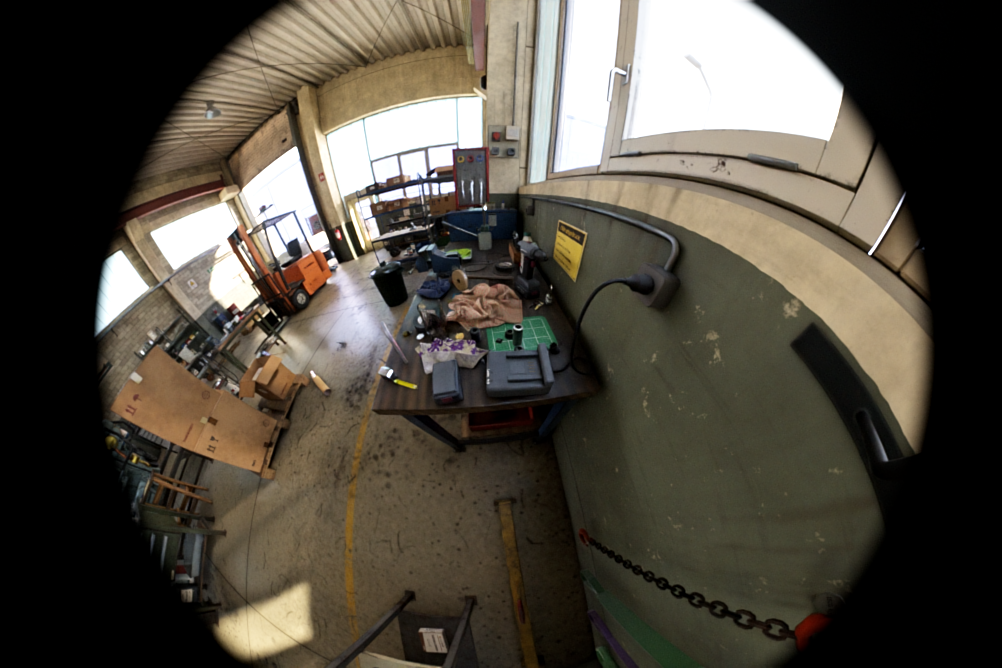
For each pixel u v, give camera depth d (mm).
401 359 520
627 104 166
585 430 671
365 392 1288
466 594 422
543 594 439
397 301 2156
